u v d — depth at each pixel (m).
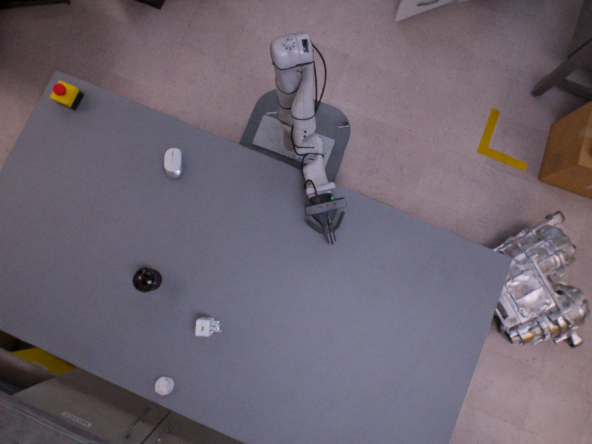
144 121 1.296
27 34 2.113
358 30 2.132
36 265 1.224
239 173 1.273
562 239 1.704
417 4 2.040
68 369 1.687
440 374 1.187
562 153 1.869
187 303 1.211
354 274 1.229
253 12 2.142
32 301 1.207
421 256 1.239
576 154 1.755
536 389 1.864
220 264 1.230
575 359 1.886
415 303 1.217
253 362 1.187
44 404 1.091
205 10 2.141
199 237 1.242
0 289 1.212
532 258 1.683
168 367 1.183
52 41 2.107
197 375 1.180
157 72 2.085
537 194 2.006
